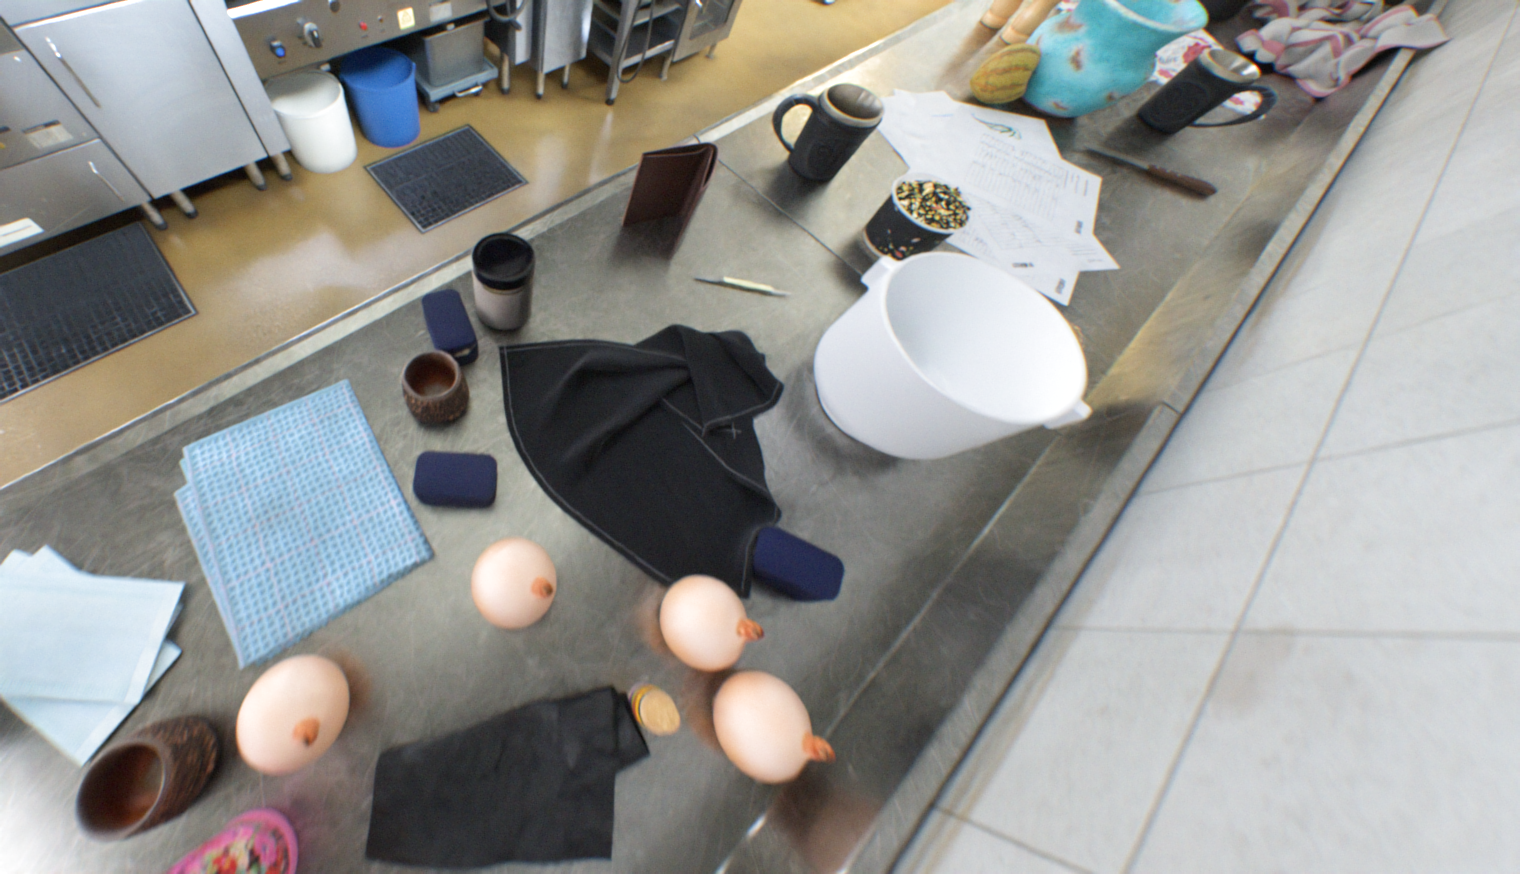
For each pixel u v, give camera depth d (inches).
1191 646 12.32
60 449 53.17
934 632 17.31
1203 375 20.12
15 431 53.58
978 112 34.04
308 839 14.39
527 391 21.43
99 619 15.92
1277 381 18.12
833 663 17.74
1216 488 15.95
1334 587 11.19
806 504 20.32
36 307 60.58
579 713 15.63
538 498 19.44
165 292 63.02
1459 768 7.83
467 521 18.81
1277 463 15.09
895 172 30.39
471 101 84.93
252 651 15.99
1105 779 11.19
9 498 17.55
